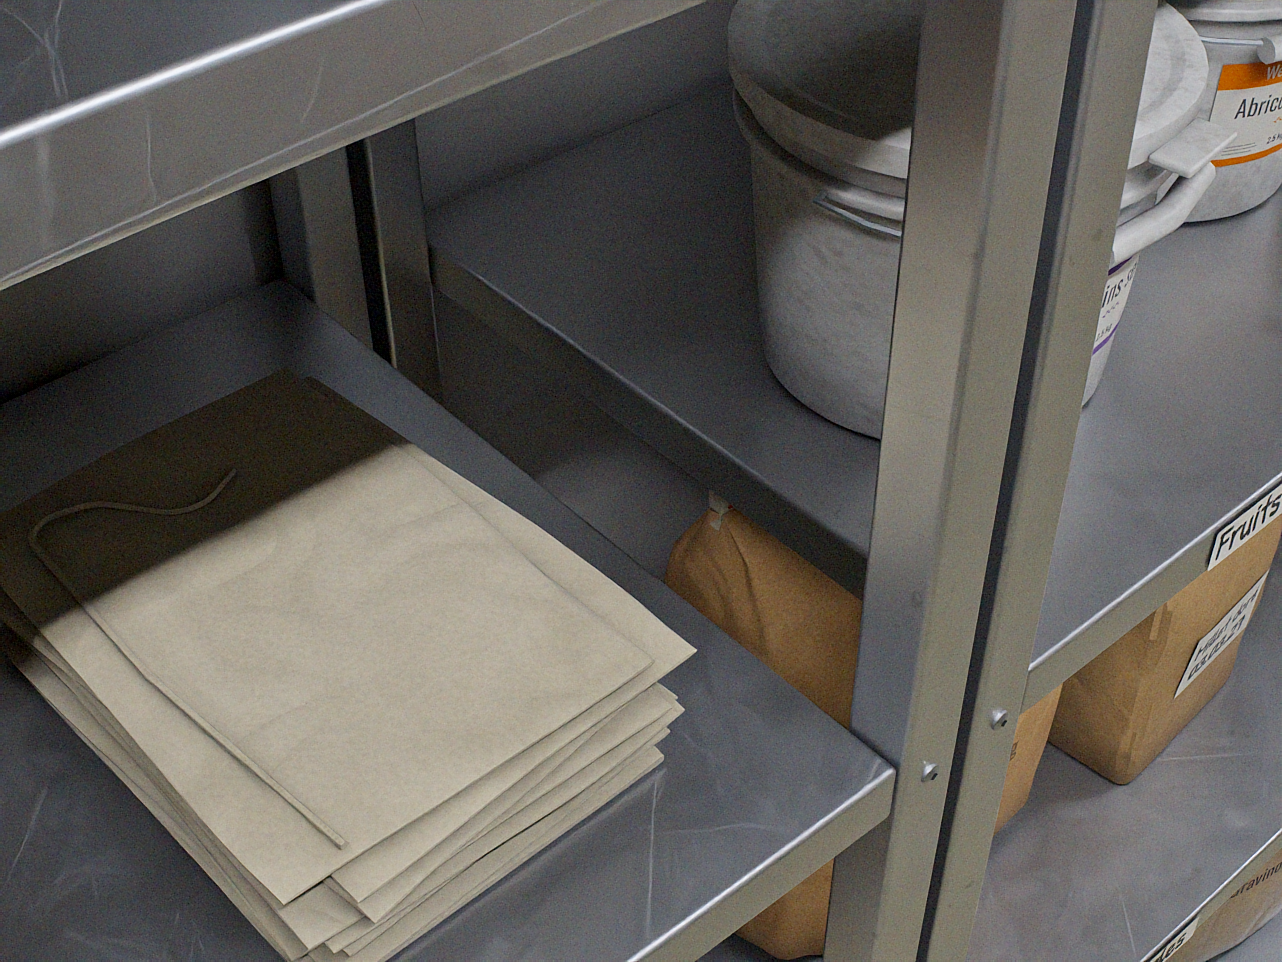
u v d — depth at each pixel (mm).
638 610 657
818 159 727
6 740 683
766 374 855
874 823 680
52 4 326
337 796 583
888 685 651
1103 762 1194
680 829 648
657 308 898
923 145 509
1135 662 1130
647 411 847
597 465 1217
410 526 681
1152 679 1131
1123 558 754
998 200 503
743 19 773
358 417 744
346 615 645
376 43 331
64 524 688
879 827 703
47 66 306
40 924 617
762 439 818
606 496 1242
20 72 305
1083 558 755
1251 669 1281
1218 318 887
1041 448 604
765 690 700
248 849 566
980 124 487
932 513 584
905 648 632
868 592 634
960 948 824
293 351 874
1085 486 790
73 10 323
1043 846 1163
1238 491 787
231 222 903
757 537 892
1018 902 1130
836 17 779
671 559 954
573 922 618
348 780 588
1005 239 517
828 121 703
